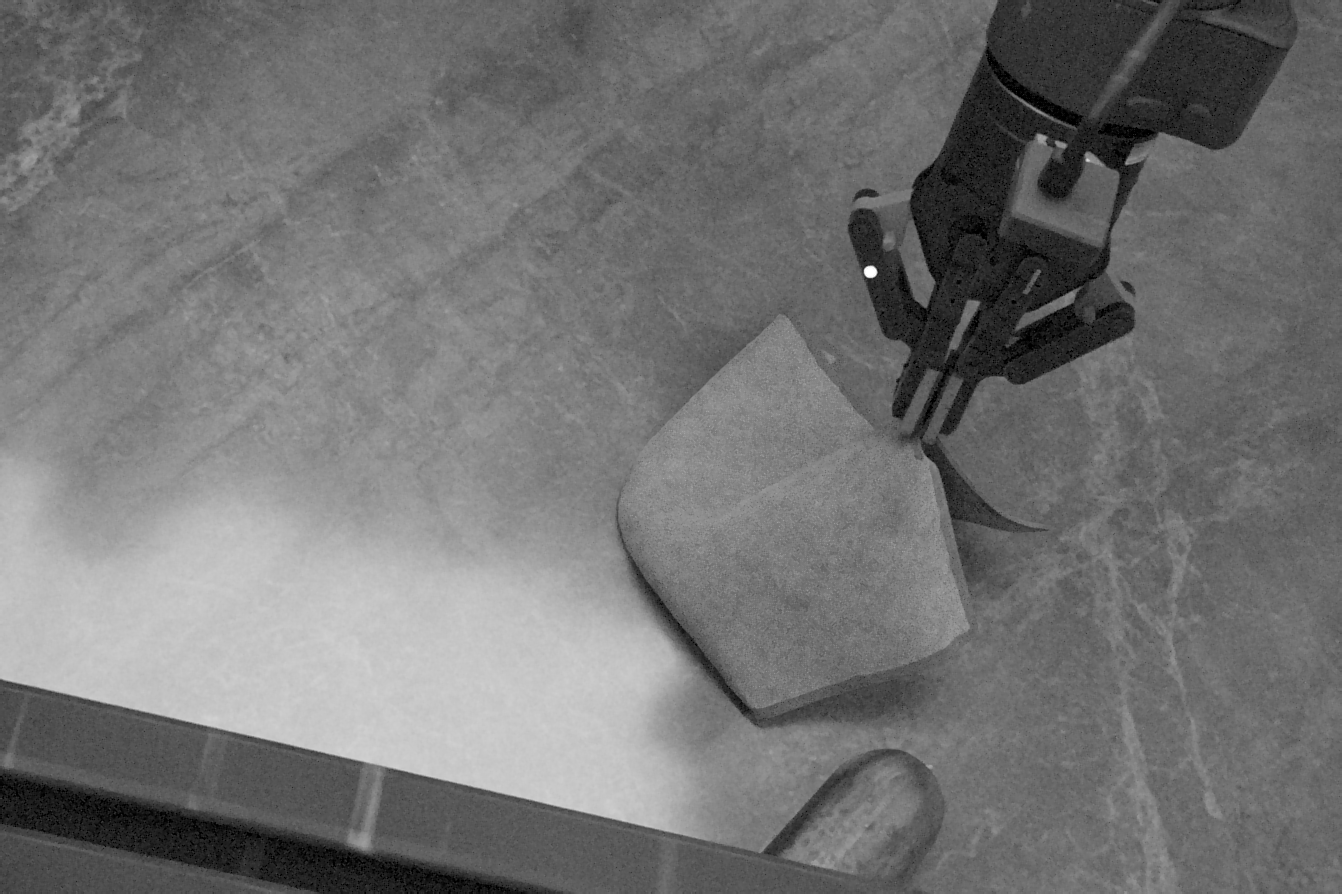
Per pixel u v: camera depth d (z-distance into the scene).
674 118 1.192
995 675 1.103
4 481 1.026
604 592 1.073
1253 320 1.226
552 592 1.067
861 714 1.078
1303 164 1.278
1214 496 1.175
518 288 1.128
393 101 1.155
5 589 1.007
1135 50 0.824
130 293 1.078
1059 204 0.854
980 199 0.926
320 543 1.050
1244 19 0.875
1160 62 0.876
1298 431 1.203
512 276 1.130
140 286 1.081
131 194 1.100
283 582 1.038
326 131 1.139
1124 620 1.132
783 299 1.162
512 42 1.187
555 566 1.072
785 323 1.141
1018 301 0.964
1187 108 0.890
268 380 1.077
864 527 1.027
